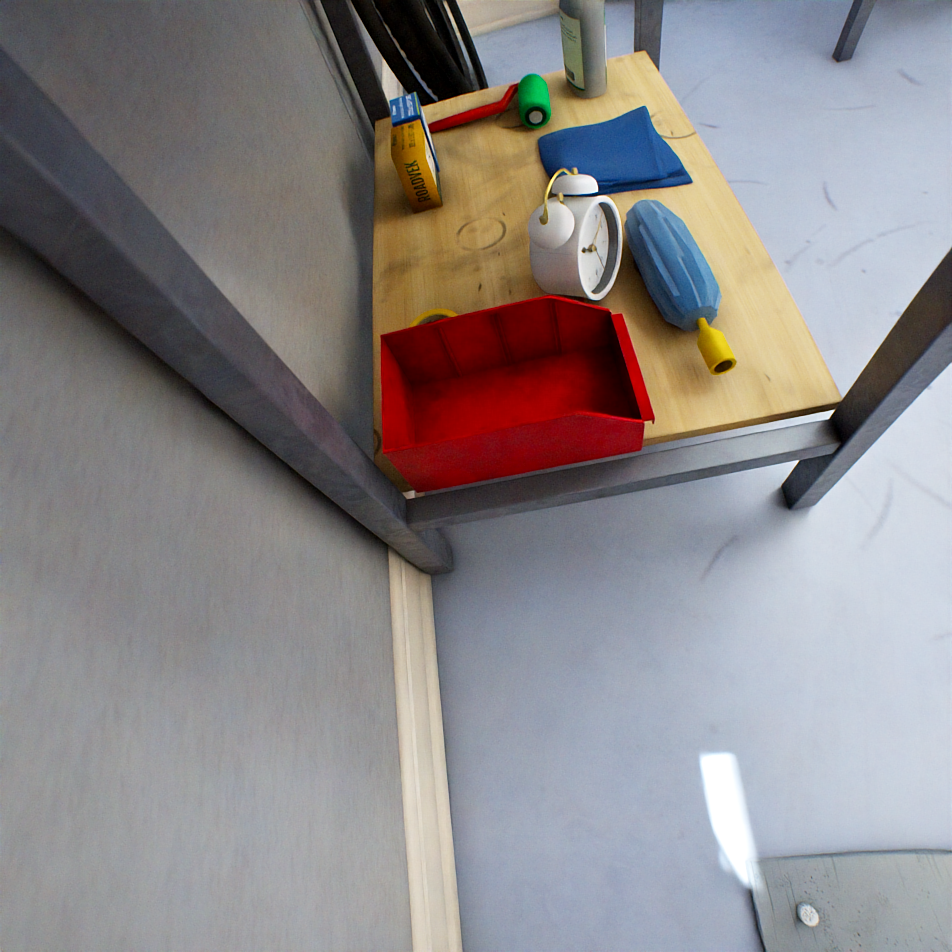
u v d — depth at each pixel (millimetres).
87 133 276
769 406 522
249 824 308
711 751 589
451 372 615
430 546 662
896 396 419
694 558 688
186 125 376
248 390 331
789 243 857
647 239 569
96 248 217
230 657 334
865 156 901
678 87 1106
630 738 618
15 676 192
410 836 536
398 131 701
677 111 746
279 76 575
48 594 214
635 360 516
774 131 981
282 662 393
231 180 436
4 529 200
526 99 761
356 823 441
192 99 389
